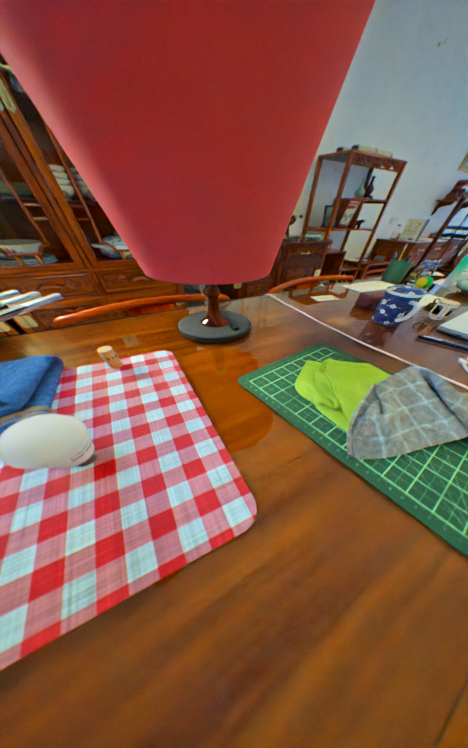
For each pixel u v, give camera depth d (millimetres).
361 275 2276
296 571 179
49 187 823
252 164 211
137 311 709
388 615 161
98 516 201
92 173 228
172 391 339
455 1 1285
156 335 498
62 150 975
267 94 174
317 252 1698
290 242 1509
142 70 153
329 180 1702
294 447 273
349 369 388
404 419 280
